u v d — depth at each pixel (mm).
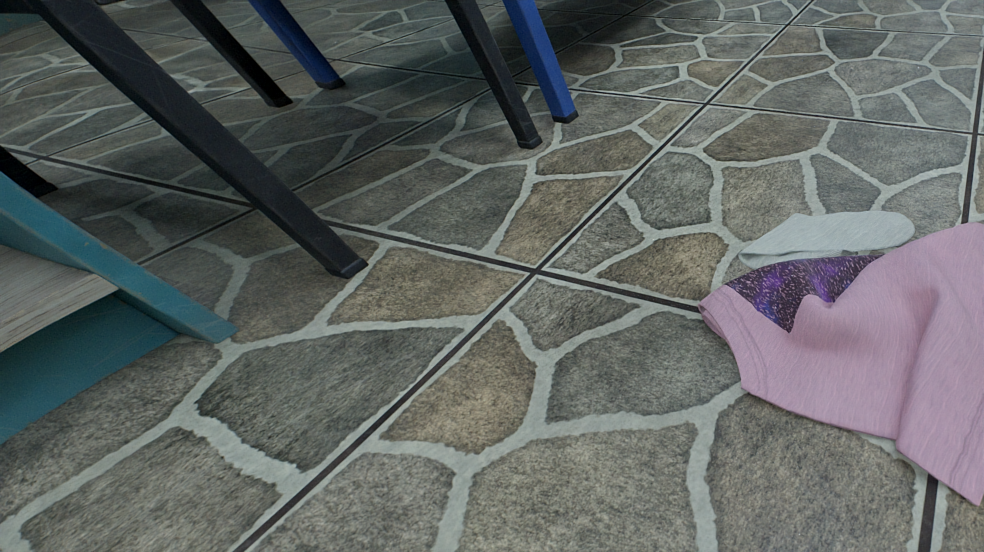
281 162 721
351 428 394
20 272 400
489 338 456
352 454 377
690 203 601
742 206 591
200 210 635
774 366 411
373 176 684
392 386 422
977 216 556
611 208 601
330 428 395
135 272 413
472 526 333
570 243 554
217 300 511
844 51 958
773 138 711
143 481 373
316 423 399
